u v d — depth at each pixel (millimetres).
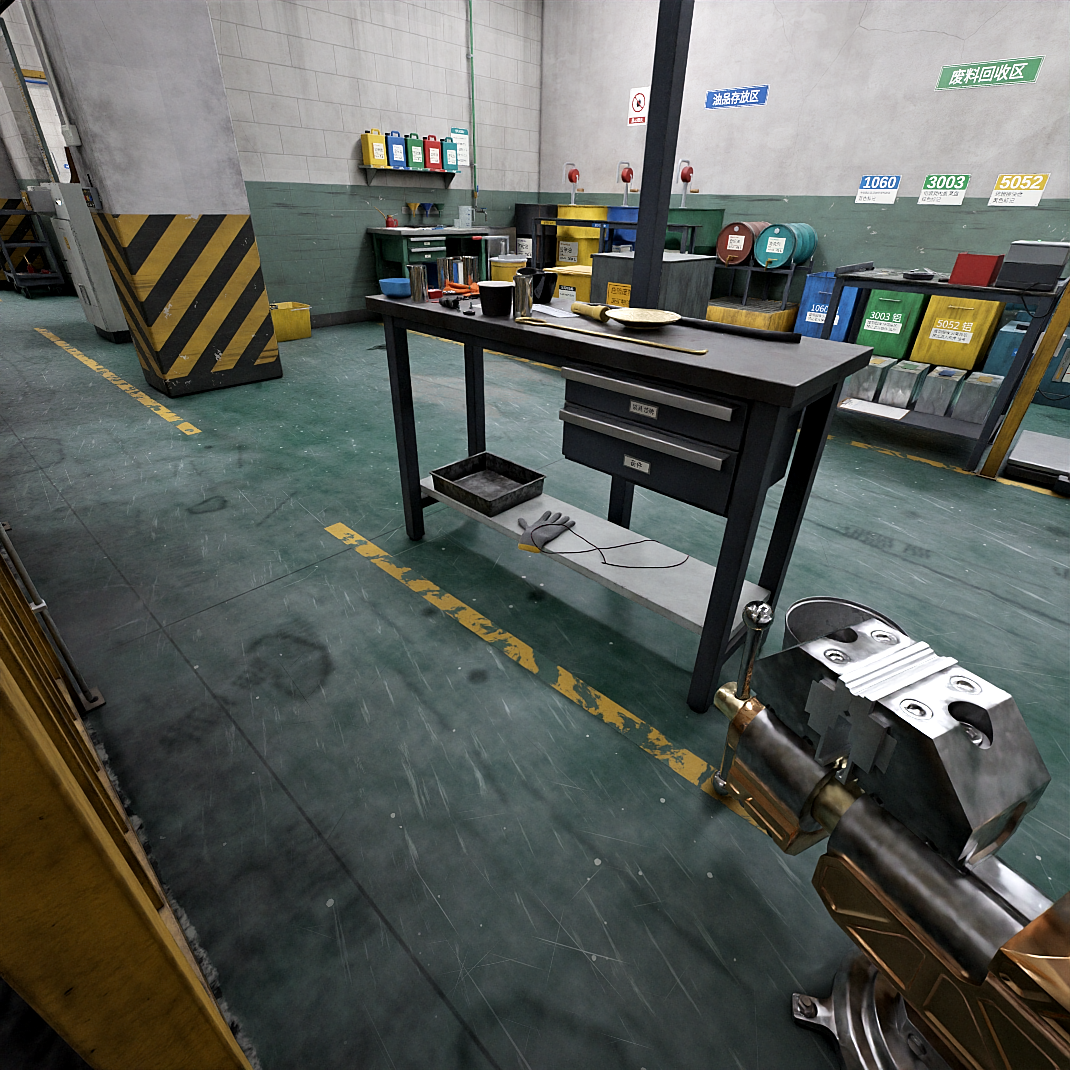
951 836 687
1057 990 584
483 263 5984
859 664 807
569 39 5934
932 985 743
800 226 4838
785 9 4628
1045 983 591
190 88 3039
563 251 6145
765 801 981
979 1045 704
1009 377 2558
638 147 5849
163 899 876
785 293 4852
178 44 2941
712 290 5859
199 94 3075
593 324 1379
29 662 769
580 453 1376
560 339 1247
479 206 6327
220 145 3225
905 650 833
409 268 1557
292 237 5026
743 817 1185
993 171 4146
